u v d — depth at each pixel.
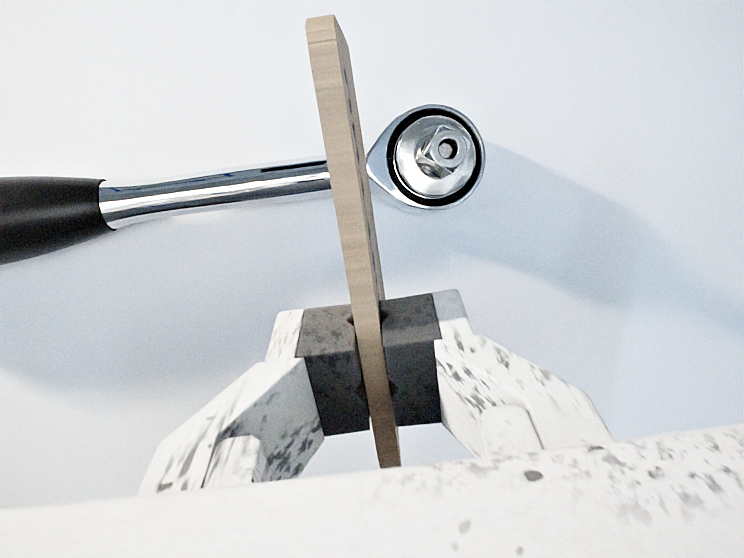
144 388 0.211
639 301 0.228
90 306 0.206
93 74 0.198
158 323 0.209
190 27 0.200
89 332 0.206
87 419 0.209
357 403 0.085
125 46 0.198
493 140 0.215
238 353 0.213
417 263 0.217
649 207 0.225
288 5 0.202
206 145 0.204
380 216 0.214
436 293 0.091
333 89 0.070
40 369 0.206
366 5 0.205
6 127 0.196
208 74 0.202
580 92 0.217
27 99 0.196
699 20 0.219
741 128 0.226
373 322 0.082
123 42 0.198
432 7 0.208
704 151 0.225
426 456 0.225
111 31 0.197
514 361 0.071
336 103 0.071
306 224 0.211
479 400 0.073
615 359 0.230
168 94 0.201
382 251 0.215
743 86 0.224
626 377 0.231
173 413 0.213
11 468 0.208
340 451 0.221
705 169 0.226
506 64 0.213
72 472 0.211
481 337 0.077
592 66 0.217
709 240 0.229
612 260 0.225
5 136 0.196
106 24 0.196
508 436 0.058
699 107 0.223
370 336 0.083
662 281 0.229
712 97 0.223
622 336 0.229
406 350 0.080
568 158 0.219
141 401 0.211
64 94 0.197
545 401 0.062
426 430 0.224
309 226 0.211
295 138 0.207
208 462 0.061
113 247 0.204
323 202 0.211
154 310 0.208
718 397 0.237
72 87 0.197
